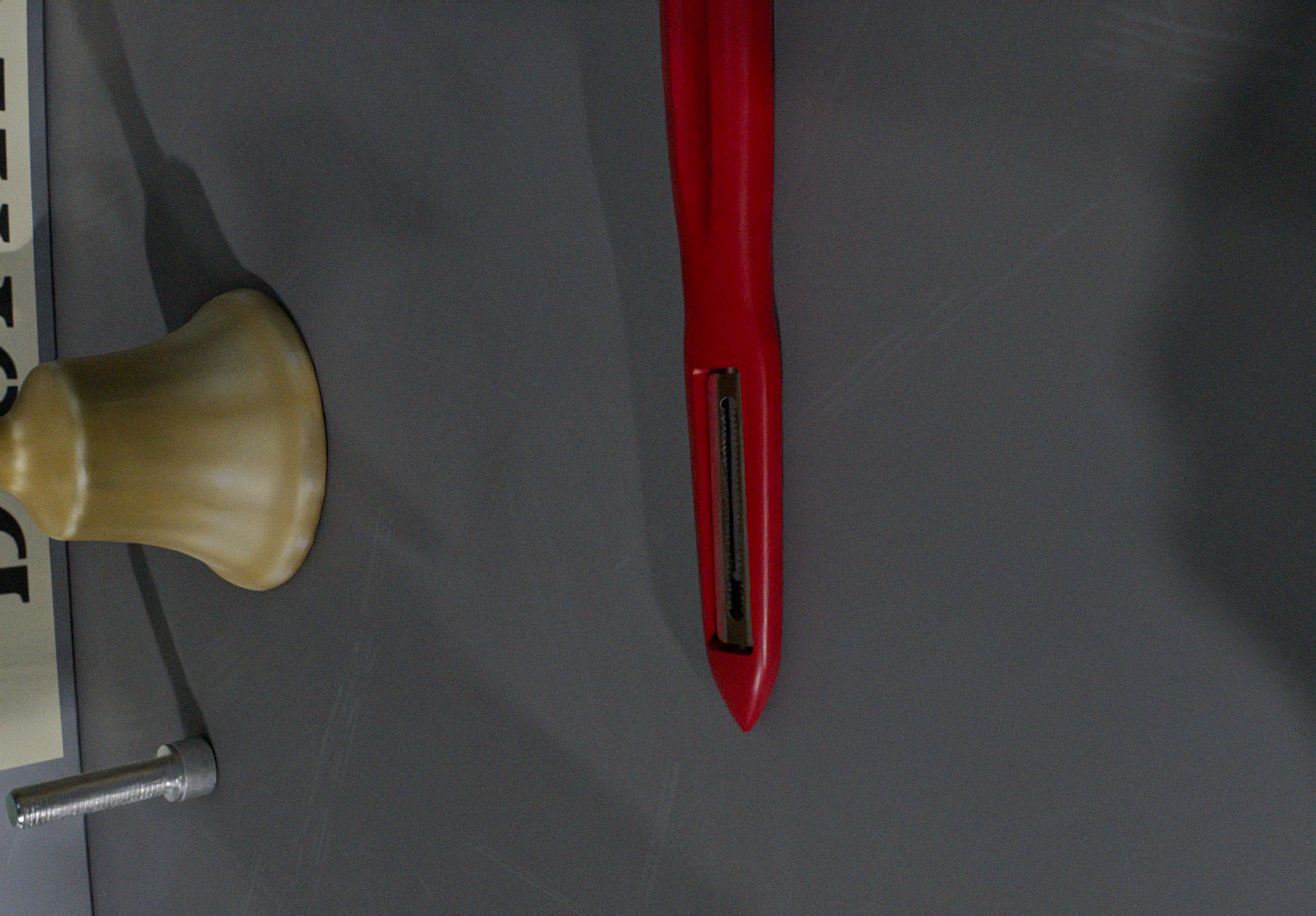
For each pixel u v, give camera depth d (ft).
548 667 0.783
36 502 0.919
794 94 0.607
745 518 0.627
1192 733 0.485
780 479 0.618
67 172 1.350
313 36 0.942
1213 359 0.469
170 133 1.144
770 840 0.653
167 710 1.242
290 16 0.966
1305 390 0.446
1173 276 0.478
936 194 0.553
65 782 1.083
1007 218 0.528
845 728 0.611
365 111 0.895
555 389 0.759
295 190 0.978
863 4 0.574
